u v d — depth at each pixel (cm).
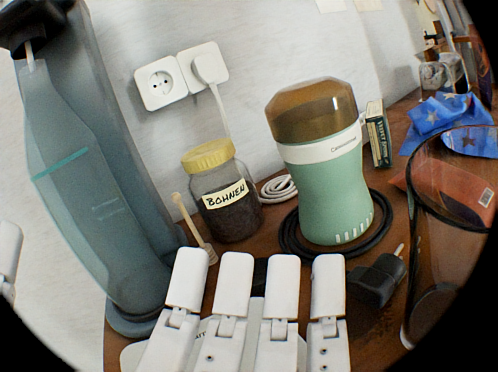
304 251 26.4
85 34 24.5
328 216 24.6
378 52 57.3
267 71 47.7
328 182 23.3
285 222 33.6
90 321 42.4
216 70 37.5
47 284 38.1
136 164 29.6
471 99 32.0
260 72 47.3
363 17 54.3
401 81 62.2
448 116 32.6
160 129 43.0
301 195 27.1
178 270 9.5
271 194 42.0
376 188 31.6
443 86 41.1
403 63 61.9
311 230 26.5
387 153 33.8
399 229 22.3
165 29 40.5
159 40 40.5
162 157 43.8
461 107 32.3
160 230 30.9
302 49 49.5
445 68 38.3
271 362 5.8
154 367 5.4
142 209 29.8
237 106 46.8
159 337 6.8
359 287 15.9
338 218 24.2
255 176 50.1
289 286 8.5
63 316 39.7
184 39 41.9
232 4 43.5
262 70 47.4
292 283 8.6
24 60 21.7
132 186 29.0
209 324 7.8
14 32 14.4
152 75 38.2
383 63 58.4
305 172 23.9
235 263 9.6
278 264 9.3
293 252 27.4
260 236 33.0
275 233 32.4
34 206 36.3
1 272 5.3
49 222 37.8
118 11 37.0
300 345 13.7
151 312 20.4
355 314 15.6
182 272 9.4
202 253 10.1
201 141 45.6
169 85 39.5
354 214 24.0
